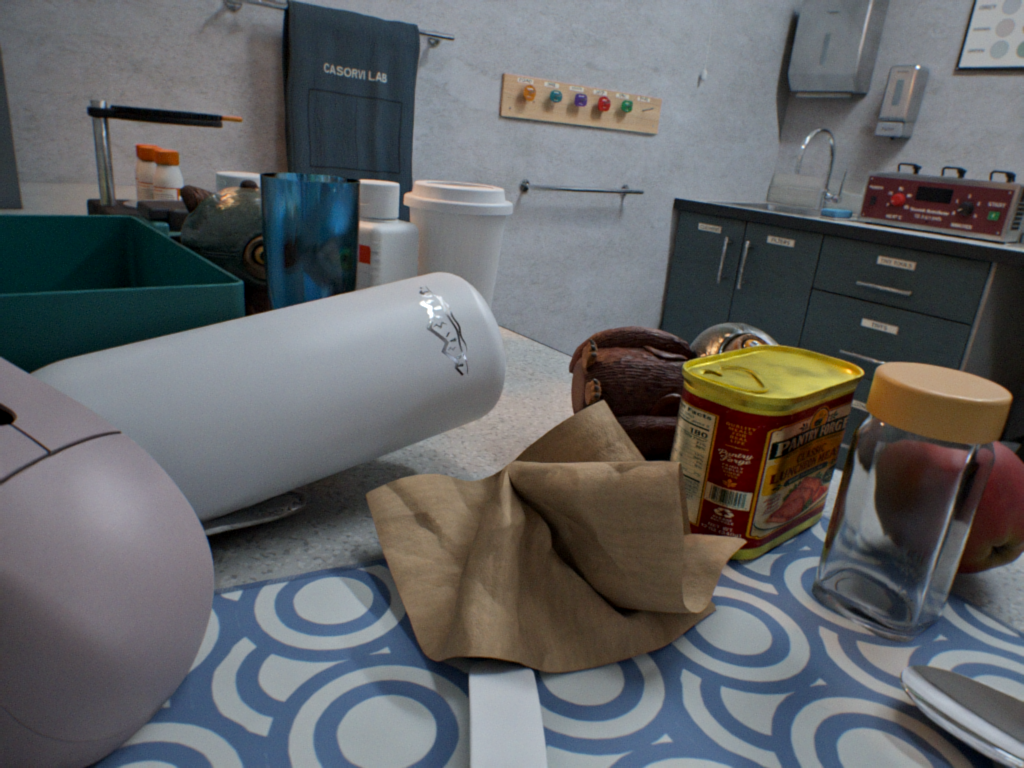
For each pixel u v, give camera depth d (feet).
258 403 0.964
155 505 0.684
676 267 9.284
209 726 0.720
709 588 0.874
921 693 0.812
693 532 1.121
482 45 6.804
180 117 2.946
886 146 8.906
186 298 1.130
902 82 8.370
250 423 0.957
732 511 1.073
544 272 8.167
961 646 0.955
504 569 0.826
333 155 6.008
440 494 1.037
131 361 0.931
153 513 0.677
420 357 1.097
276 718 0.737
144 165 3.725
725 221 8.604
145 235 1.671
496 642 0.780
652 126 8.403
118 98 5.193
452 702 0.779
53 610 0.578
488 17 6.750
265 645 0.837
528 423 1.592
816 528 1.230
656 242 9.141
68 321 1.039
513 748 0.638
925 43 8.405
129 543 0.640
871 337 7.400
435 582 0.923
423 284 1.178
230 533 1.070
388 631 0.879
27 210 3.800
